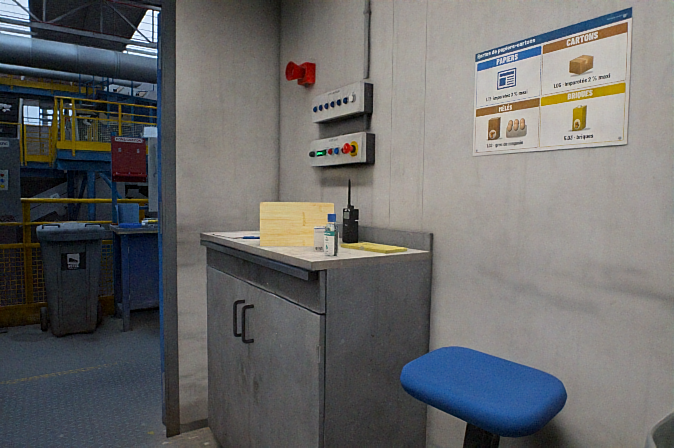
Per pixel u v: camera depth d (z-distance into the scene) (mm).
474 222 1297
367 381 1319
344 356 1264
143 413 2324
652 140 907
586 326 1032
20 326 3768
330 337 1232
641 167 926
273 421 1477
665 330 895
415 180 1496
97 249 3574
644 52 913
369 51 1682
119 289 4066
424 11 1438
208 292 2017
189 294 2118
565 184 1066
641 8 914
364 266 1283
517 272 1182
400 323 1379
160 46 2031
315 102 1895
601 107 988
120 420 2244
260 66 2245
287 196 2269
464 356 1165
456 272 1358
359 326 1288
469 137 1303
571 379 1064
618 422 974
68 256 3454
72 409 2342
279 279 1409
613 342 982
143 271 3785
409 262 1384
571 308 1061
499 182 1222
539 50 1108
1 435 2061
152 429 2167
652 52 900
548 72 1090
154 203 4244
